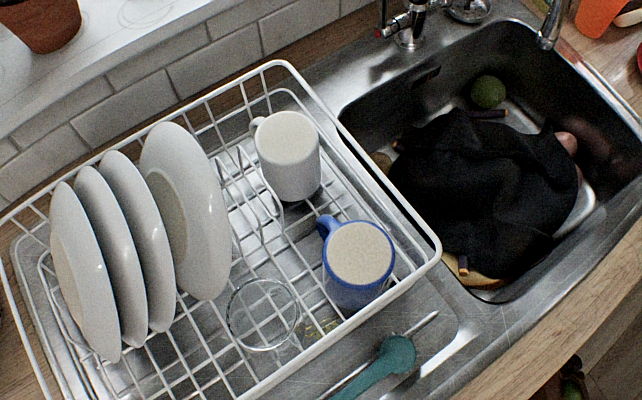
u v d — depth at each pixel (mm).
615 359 1334
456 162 751
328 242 450
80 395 493
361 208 597
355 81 680
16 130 489
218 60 650
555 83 745
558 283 541
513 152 754
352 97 668
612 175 720
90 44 510
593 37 721
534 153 803
